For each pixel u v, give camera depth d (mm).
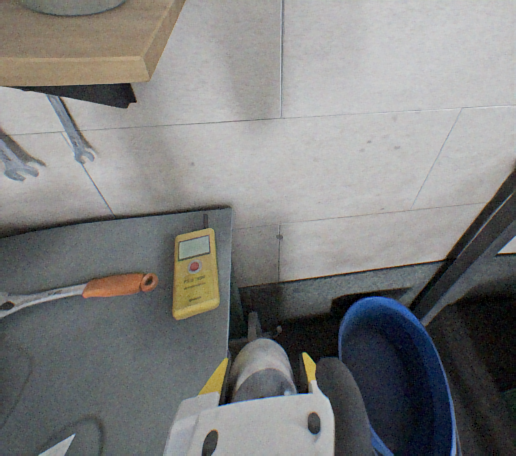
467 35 393
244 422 148
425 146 530
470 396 995
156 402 357
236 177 510
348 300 971
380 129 485
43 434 359
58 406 367
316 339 1045
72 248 476
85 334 399
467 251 771
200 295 407
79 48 173
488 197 681
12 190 452
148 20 209
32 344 401
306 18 345
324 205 607
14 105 365
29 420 366
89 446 349
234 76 381
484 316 1137
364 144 504
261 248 681
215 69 371
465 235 796
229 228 511
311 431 143
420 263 873
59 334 403
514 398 967
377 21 361
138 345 387
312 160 511
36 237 491
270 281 805
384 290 959
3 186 444
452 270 837
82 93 277
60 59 164
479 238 726
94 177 460
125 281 422
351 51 382
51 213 498
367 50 385
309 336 1050
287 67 383
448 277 857
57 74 168
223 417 151
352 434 52
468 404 984
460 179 615
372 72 409
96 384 371
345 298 955
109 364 379
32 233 497
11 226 501
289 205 589
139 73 174
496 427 973
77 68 167
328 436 143
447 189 633
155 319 406
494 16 380
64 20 202
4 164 420
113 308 416
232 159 480
